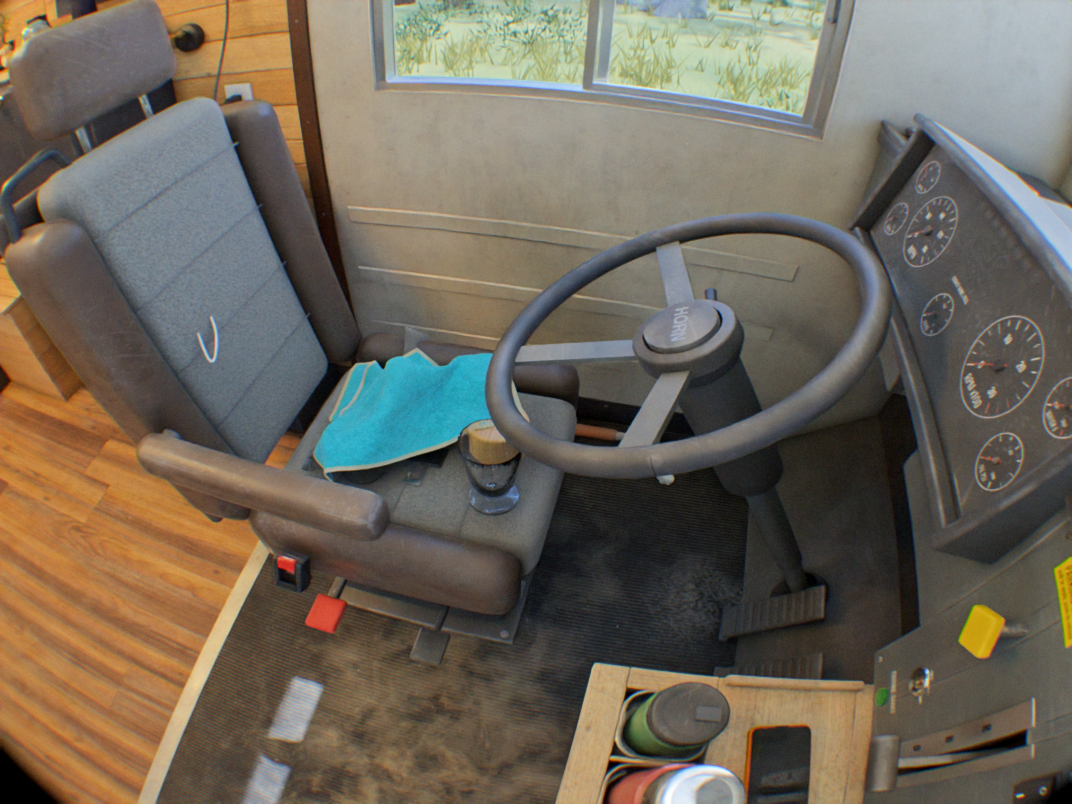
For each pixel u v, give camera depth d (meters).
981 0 0.620
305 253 0.919
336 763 0.892
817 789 0.473
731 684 0.579
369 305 1.455
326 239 1.311
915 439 1.134
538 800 0.869
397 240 1.285
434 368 0.871
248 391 0.853
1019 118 0.755
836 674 0.949
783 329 1.255
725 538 1.347
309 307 0.992
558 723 1.003
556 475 0.934
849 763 0.495
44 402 1.528
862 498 1.230
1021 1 0.587
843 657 0.970
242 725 0.921
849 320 1.195
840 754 0.505
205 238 0.725
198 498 0.782
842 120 0.879
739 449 0.475
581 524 1.369
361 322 1.507
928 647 0.464
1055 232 0.453
